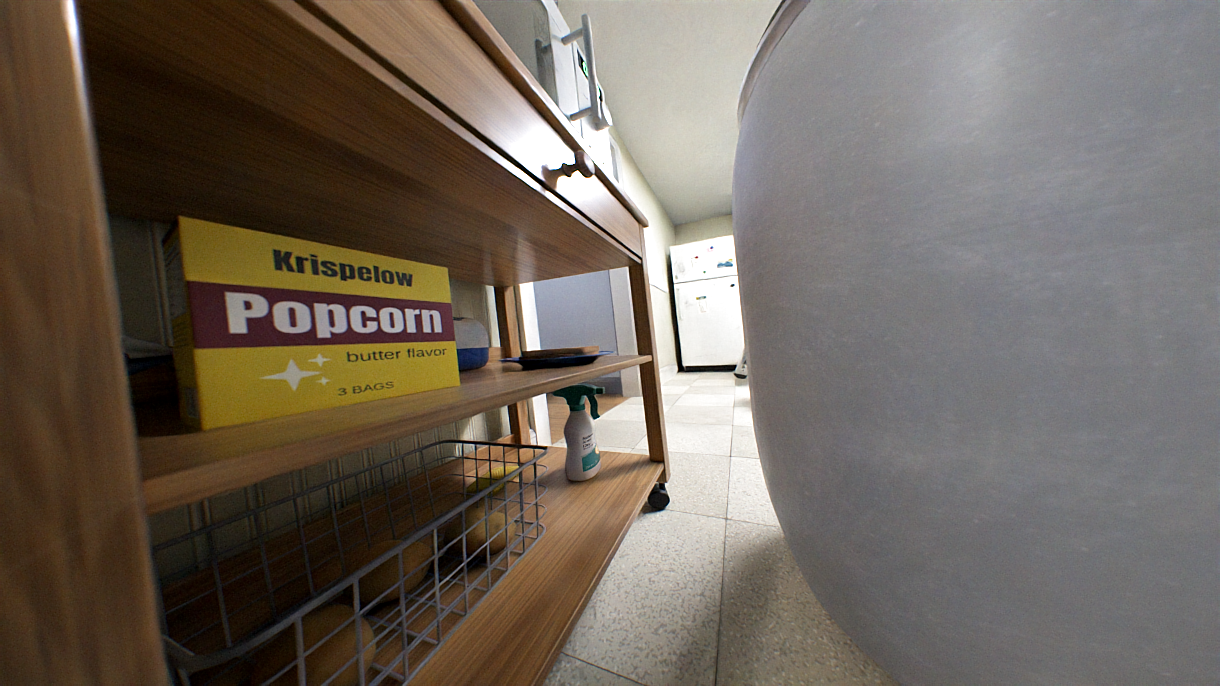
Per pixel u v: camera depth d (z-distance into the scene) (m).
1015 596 0.195
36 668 0.071
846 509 0.273
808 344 0.288
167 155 0.210
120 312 0.307
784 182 0.294
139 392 0.288
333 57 0.149
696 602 0.388
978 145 0.188
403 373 0.235
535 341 0.909
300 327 0.186
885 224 0.225
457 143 0.216
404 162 0.234
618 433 1.118
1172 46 0.147
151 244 0.328
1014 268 0.182
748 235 0.365
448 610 0.285
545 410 0.922
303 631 0.232
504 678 0.227
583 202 0.372
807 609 0.369
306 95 0.169
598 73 1.471
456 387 0.265
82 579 0.077
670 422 1.220
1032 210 0.176
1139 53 0.152
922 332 0.214
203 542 0.339
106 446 0.082
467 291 0.709
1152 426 0.158
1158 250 0.153
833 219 0.255
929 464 0.218
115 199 0.259
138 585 0.084
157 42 0.137
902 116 0.212
